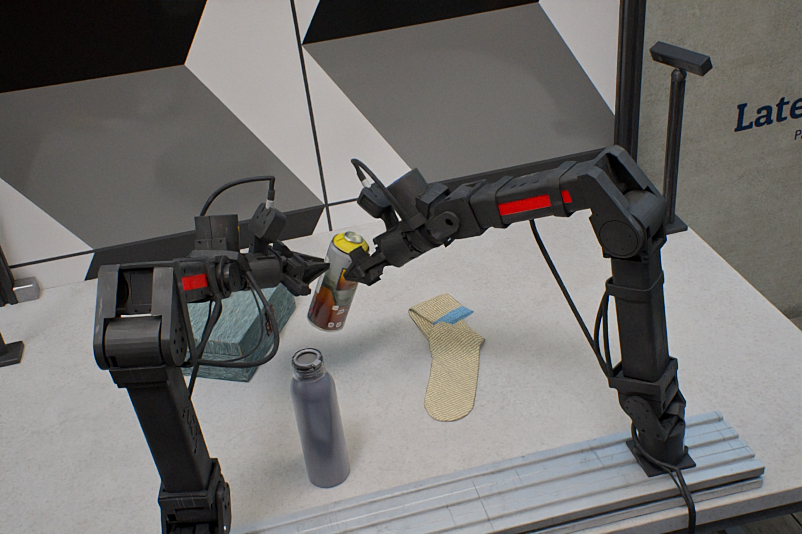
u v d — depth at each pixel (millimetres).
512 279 1782
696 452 1301
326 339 1679
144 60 1737
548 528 1243
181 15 1710
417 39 1835
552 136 2020
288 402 1541
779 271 2666
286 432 1479
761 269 2645
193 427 1097
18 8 1645
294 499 1355
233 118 1833
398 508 1266
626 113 1987
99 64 1723
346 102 1869
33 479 1455
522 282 1769
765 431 1379
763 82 2320
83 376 1664
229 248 1304
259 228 1329
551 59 1924
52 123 1760
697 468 1279
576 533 1252
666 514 1266
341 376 1584
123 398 1598
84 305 1863
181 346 1022
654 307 1160
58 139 1778
